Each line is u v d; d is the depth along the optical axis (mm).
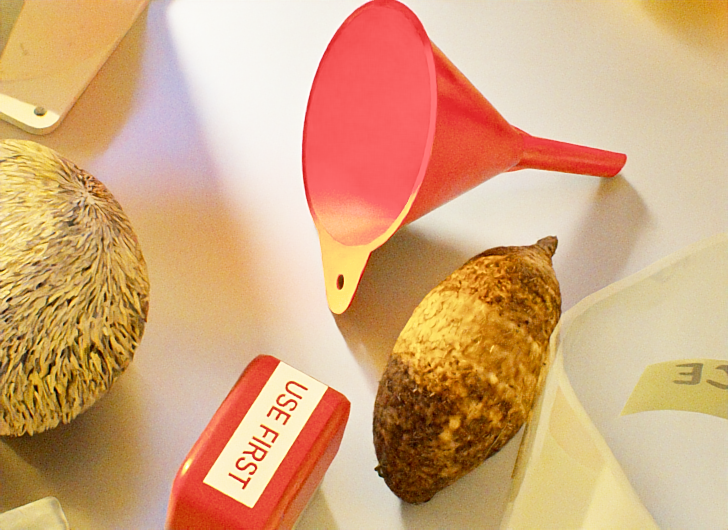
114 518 698
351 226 764
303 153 787
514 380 697
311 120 786
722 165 823
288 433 639
